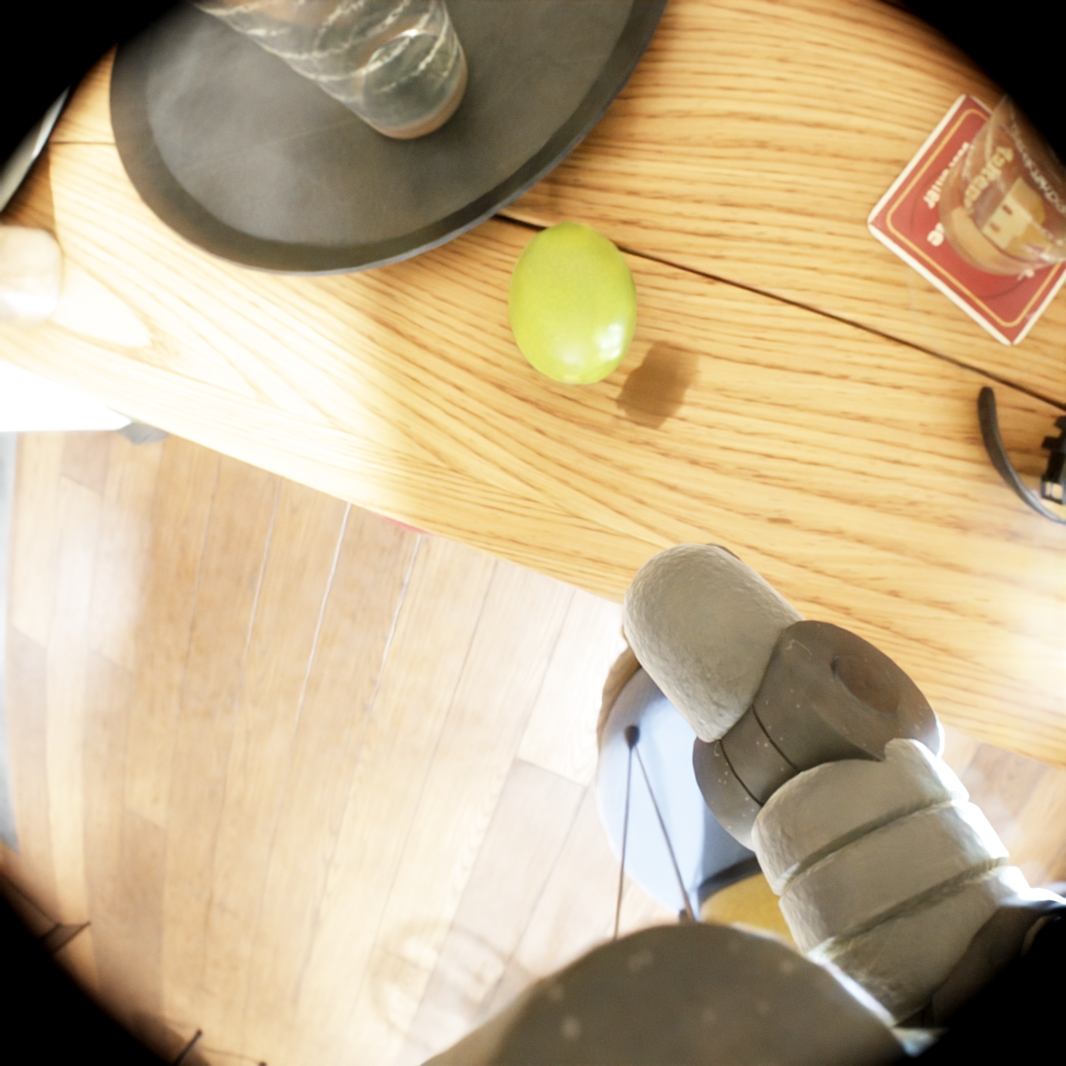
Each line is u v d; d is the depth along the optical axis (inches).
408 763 47.92
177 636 51.16
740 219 10.25
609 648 42.50
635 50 9.32
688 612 3.11
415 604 45.28
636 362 11.08
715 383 10.84
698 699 3.00
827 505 10.76
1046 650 10.24
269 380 12.80
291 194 11.76
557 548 12.03
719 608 3.05
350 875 51.58
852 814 2.22
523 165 10.59
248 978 58.10
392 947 52.19
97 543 51.63
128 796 56.78
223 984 59.48
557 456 11.70
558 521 11.93
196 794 54.20
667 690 3.26
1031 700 10.45
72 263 13.54
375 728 48.03
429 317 11.79
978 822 2.13
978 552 10.28
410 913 50.87
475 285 11.48
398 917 51.28
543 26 10.13
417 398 12.13
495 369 11.68
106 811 58.22
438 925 50.43
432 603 44.95
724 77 9.83
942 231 9.44
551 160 9.92
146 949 61.87
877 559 10.72
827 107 9.55
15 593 55.76
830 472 10.65
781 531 11.02
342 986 54.84
